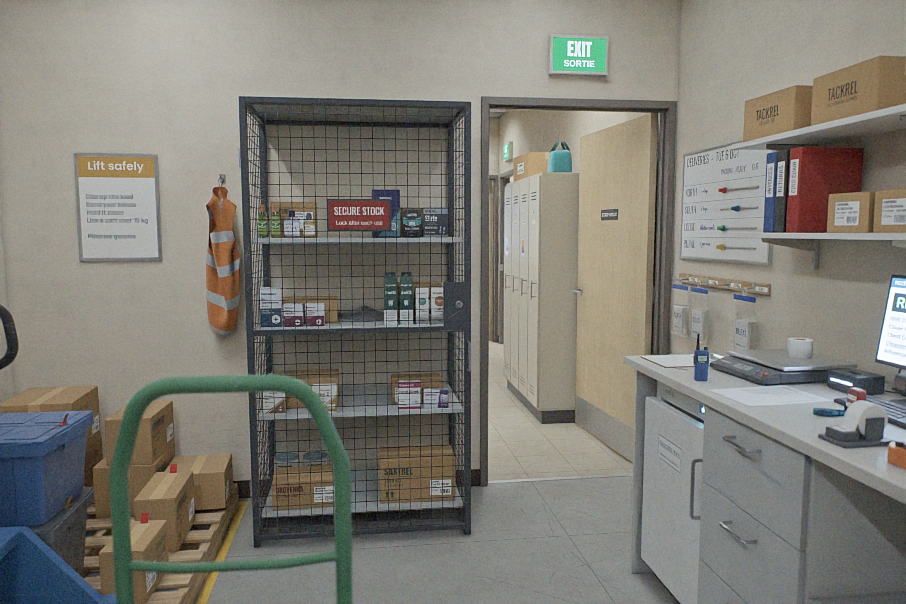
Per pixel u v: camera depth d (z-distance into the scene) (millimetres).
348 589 1084
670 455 2531
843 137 2367
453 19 3536
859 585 1727
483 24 3559
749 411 1912
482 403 3761
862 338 2385
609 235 4401
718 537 2096
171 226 3458
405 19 3504
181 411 3561
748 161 3043
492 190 8699
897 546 1730
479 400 3770
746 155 3058
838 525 1701
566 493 3711
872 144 2325
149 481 2944
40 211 3369
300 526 3080
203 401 3571
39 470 2278
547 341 4993
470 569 2877
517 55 3599
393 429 3722
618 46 3665
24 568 2190
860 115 2009
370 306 3635
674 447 2497
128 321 3479
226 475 3271
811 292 2652
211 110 3425
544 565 2911
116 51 3339
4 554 2090
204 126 3429
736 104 3158
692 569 2375
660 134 3846
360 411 3137
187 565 1042
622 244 4227
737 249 3143
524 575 2826
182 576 2585
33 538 2199
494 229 8664
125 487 1038
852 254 2427
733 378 2342
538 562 2937
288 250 3548
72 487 2519
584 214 4778
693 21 3549
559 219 4908
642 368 2585
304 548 3072
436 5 3517
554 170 5064
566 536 3187
